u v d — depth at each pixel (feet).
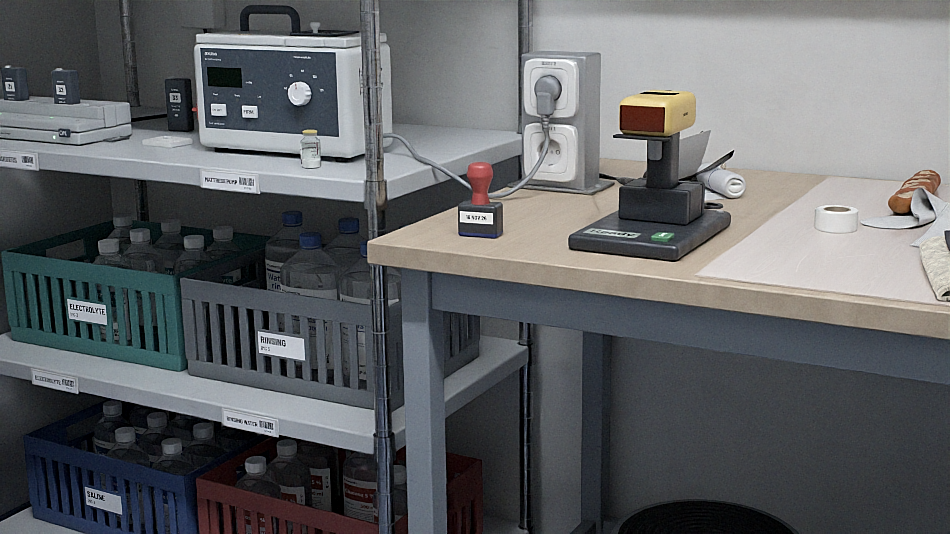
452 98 7.339
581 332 7.289
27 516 7.827
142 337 7.444
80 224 8.625
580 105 5.886
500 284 4.976
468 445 7.866
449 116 7.377
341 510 7.808
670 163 5.029
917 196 5.365
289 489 7.236
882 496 6.644
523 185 5.842
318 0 7.630
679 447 7.156
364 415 6.232
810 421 6.740
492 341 7.347
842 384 6.606
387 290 5.793
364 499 7.323
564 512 7.637
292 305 6.377
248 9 6.484
